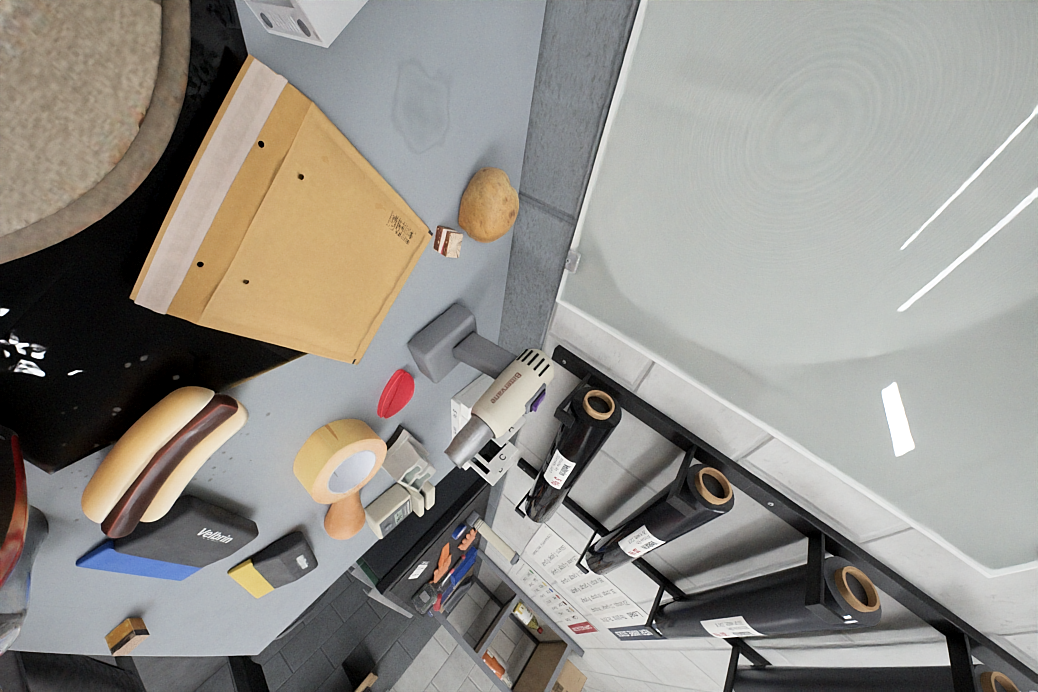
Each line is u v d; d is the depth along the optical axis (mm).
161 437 227
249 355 288
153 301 198
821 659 595
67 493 221
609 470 711
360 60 229
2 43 67
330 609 2352
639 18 282
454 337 471
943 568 369
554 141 406
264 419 338
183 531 294
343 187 263
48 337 174
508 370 446
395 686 2146
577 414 500
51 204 93
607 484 745
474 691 2238
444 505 1016
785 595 442
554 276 524
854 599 370
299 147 223
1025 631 336
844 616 373
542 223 484
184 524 290
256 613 522
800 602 420
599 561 743
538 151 427
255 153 202
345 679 2100
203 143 177
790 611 434
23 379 172
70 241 162
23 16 67
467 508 1051
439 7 248
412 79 266
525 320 625
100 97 89
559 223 466
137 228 183
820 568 400
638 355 502
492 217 372
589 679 2109
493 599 2639
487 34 294
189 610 391
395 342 442
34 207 90
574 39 331
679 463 567
